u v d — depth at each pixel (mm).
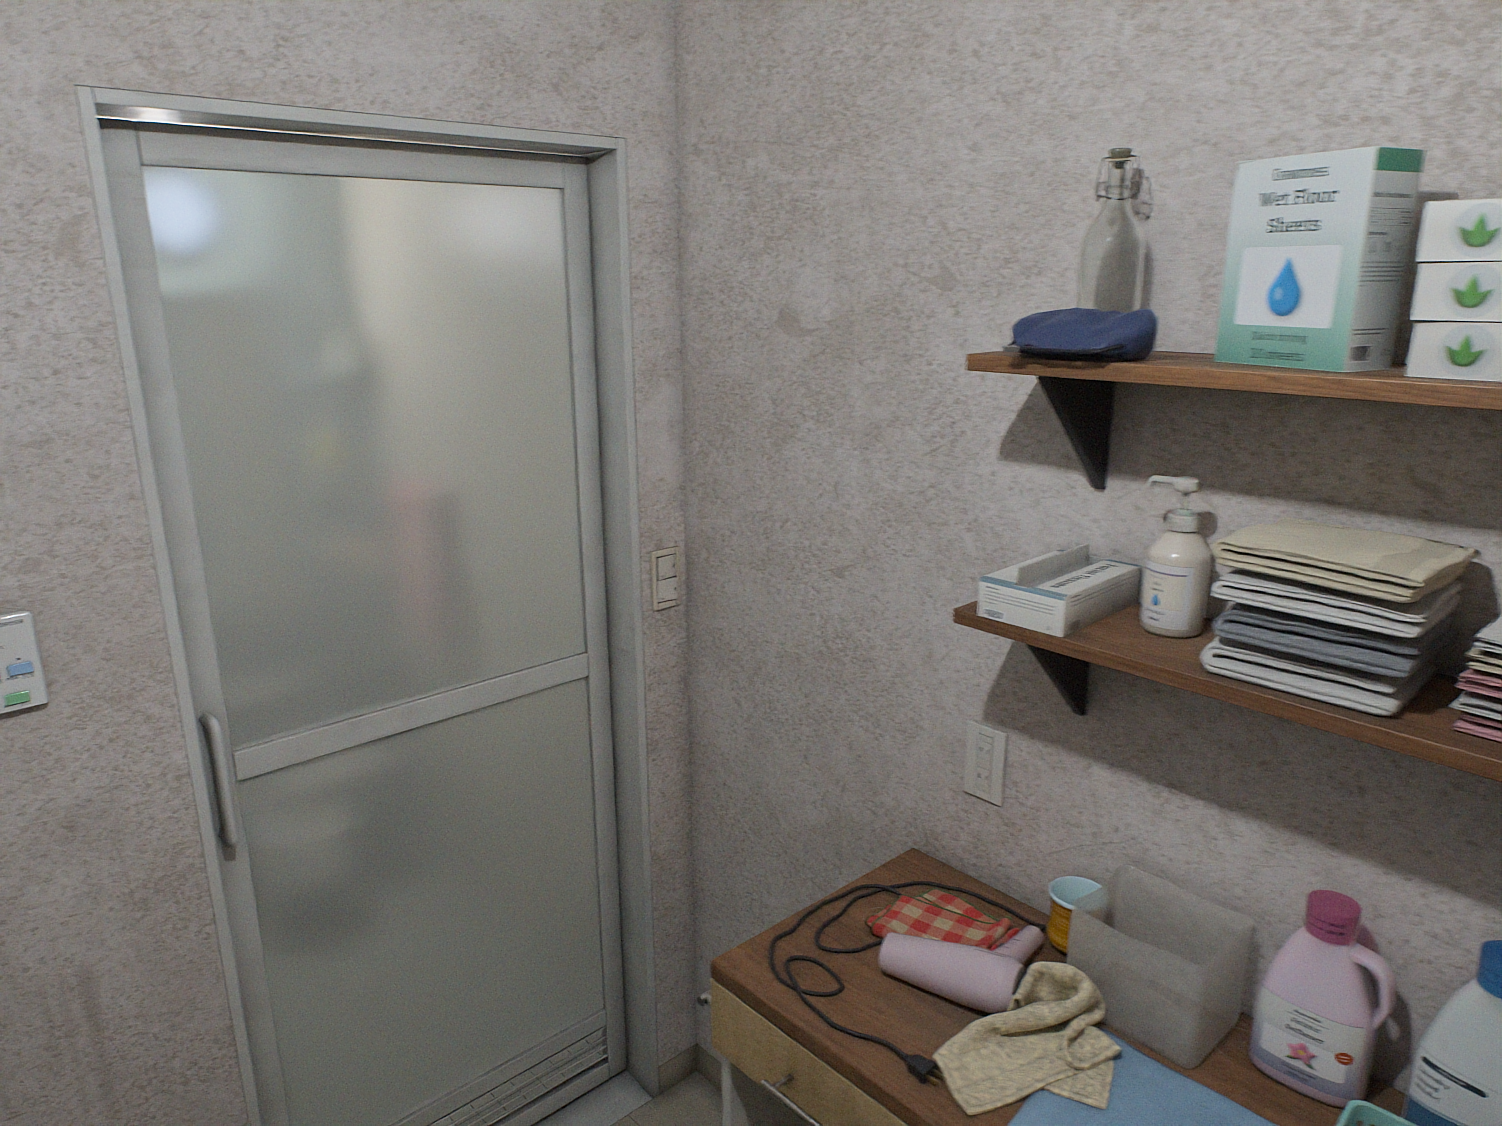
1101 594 1267
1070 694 1403
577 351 1909
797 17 1595
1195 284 1221
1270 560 1047
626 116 1777
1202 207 1199
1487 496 1045
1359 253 955
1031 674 1499
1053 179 1330
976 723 1586
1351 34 1058
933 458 1558
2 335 1262
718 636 2035
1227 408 1221
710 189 1813
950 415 1520
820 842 1921
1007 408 1445
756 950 1471
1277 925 1293
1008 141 1368
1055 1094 1203
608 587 2061
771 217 1716
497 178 1739
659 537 2011
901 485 1615
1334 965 1162
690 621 2095
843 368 1659
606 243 1853
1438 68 1009
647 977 2235
